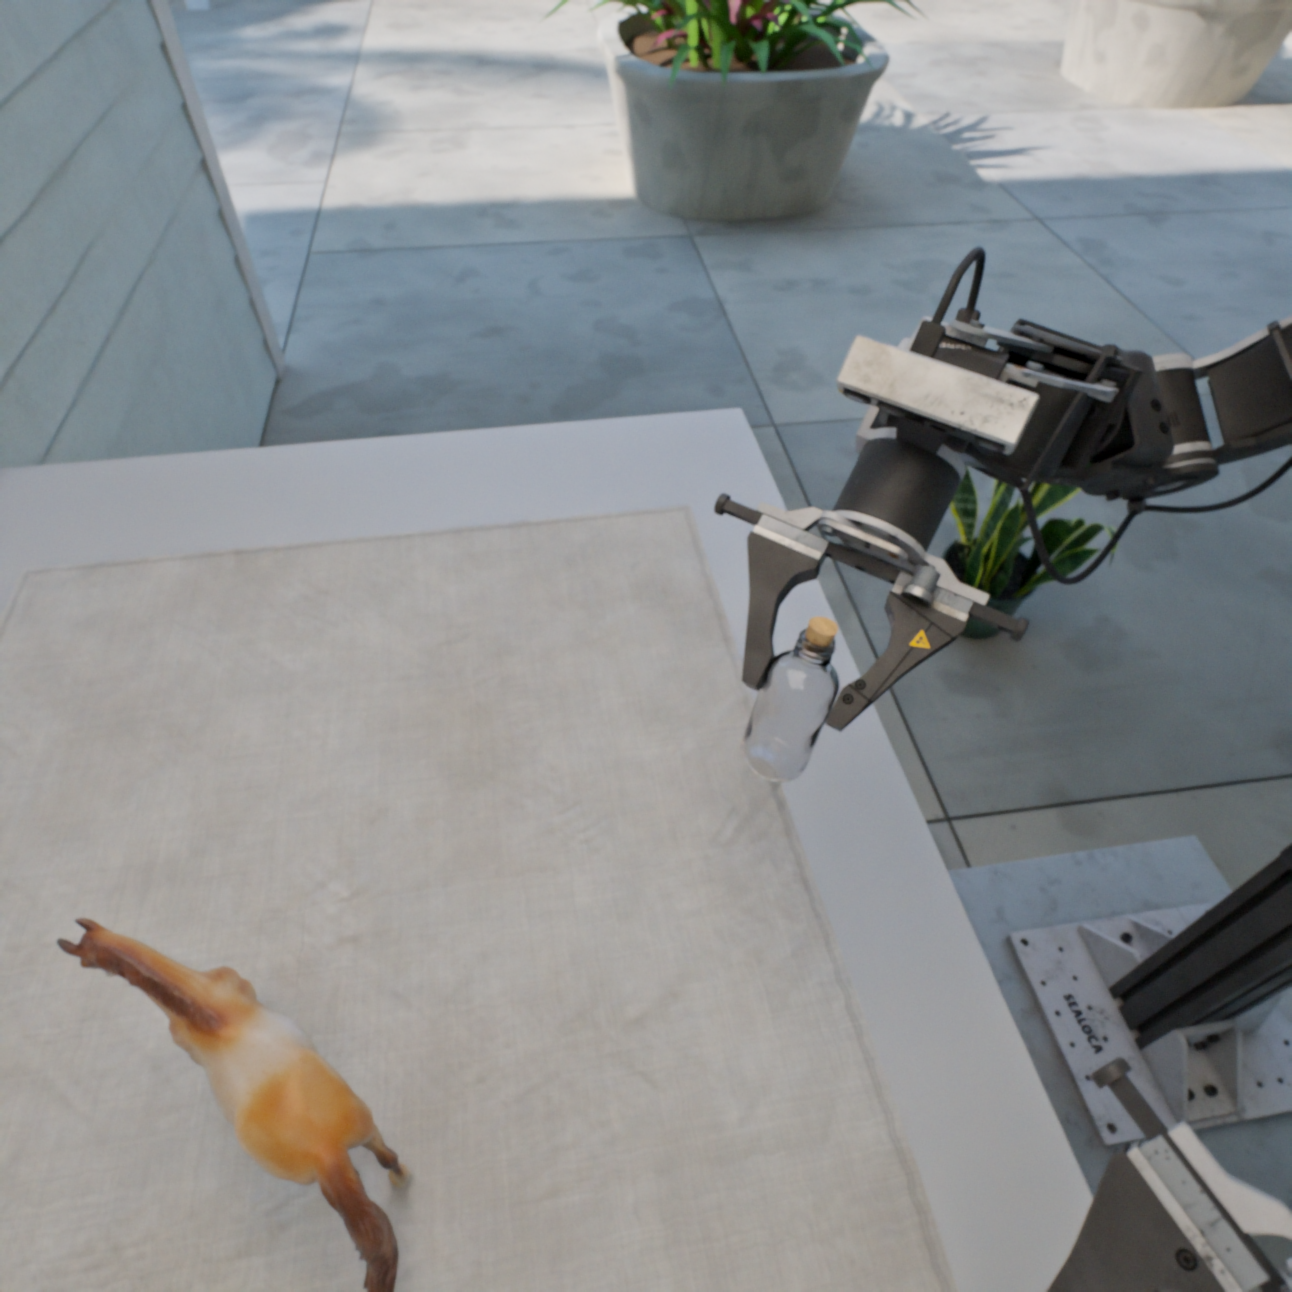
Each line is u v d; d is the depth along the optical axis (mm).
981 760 1609
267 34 4903
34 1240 466
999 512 1701
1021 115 4145
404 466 938
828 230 3210
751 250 3083
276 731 696
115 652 750
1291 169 3714
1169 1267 250
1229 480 2206
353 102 4117
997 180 3573
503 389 2441
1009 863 952
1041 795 1559
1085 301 2860
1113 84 4257
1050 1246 472
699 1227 475
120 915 590
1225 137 3978
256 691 723
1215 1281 244
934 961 578
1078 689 1729
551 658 753
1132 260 3076
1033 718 1677
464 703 719
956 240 3169
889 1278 461
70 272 1335
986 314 2788
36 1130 502
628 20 3353
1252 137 3988
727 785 668
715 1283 458
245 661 746
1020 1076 531
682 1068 530
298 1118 398
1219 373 548
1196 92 4187
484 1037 540
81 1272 457
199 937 580
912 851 634
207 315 1919
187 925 586
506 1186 487
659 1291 455
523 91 4273
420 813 647
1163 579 1951
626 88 3001
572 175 3535
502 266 2965
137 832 633
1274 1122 782
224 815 644
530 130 3892
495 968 570
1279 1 3850
